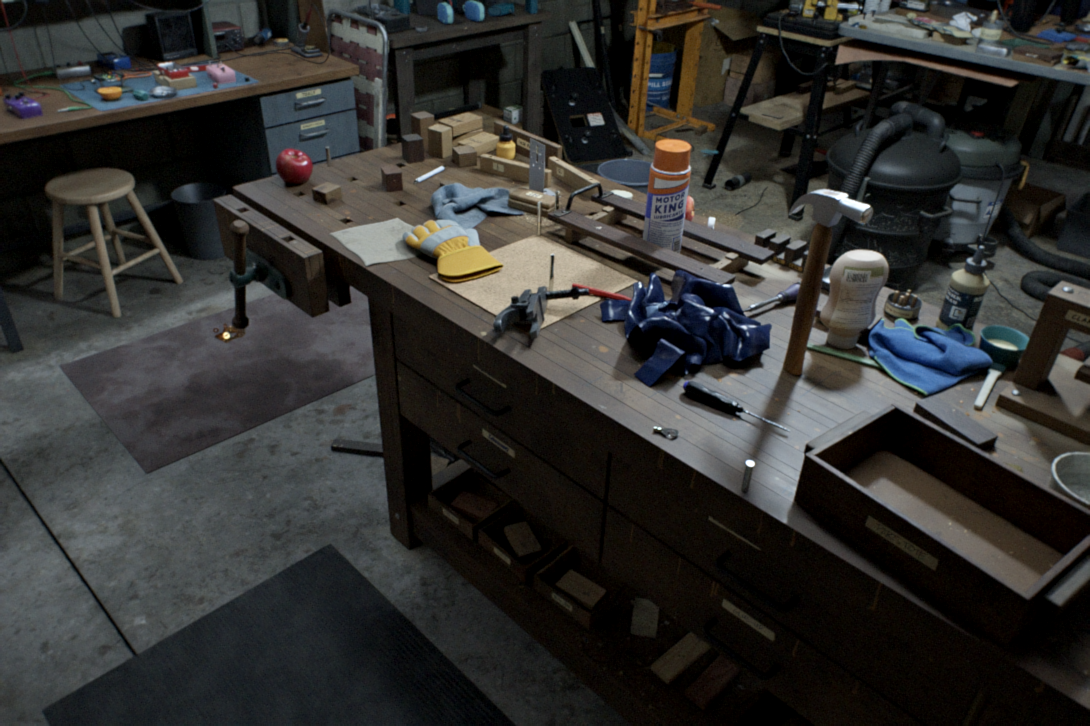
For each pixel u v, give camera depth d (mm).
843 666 1289
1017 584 1091
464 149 2255
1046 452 1329
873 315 1531
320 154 3547
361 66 3871
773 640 1369
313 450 2631
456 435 1865
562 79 4864
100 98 2991
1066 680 985
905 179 3201
